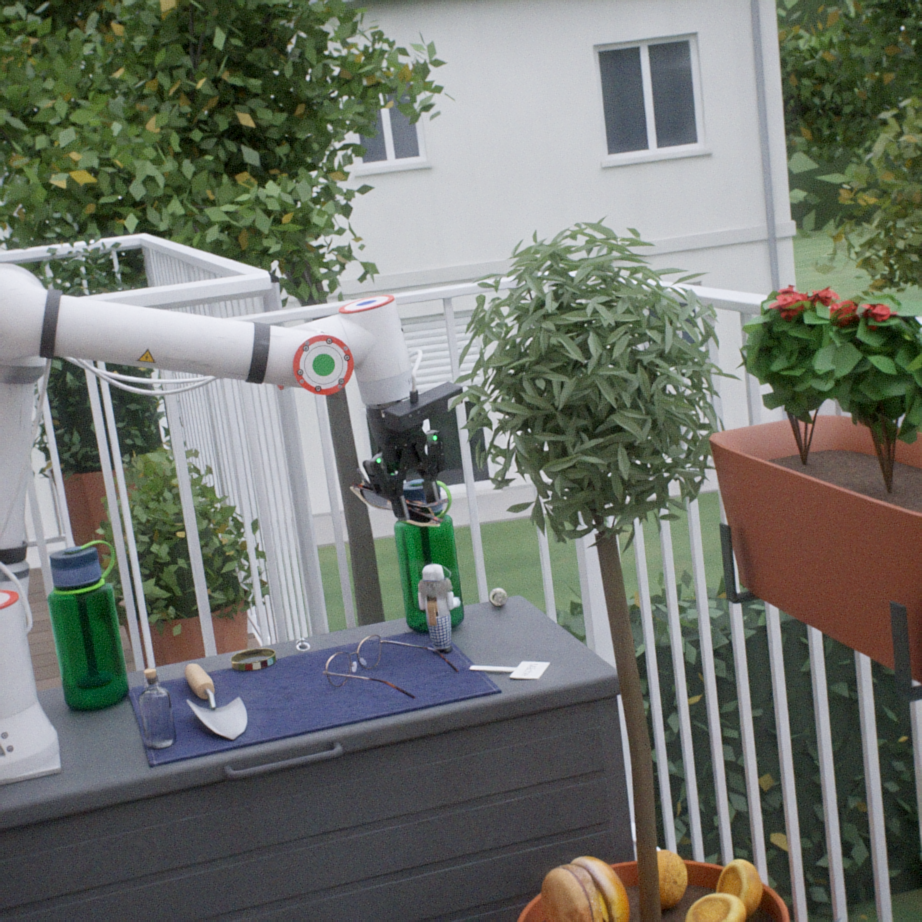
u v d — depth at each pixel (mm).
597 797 2225
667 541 2341
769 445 1673
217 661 2464
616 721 2217
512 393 1894
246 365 2100
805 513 1460
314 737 2098
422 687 2220
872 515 1340
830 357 1446
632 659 1925
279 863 2119
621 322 1816
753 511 1570
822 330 1557
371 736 2112
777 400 1630
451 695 2175
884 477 1470
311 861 2130
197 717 2215
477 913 2208
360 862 2149
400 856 2162
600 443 1823
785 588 1541
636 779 1951
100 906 2066
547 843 2219
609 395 1724
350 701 2201
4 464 2172
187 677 2332
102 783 2035
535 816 2205
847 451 1656
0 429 2161
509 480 1856
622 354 1714
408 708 2146
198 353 2079
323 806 2122
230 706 2225
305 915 2141
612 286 1831
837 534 1409
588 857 2017
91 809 2032
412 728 2125
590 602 2670
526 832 2205
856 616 1412
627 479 1854
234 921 2116
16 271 2086
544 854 2218
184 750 2098
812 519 1449
